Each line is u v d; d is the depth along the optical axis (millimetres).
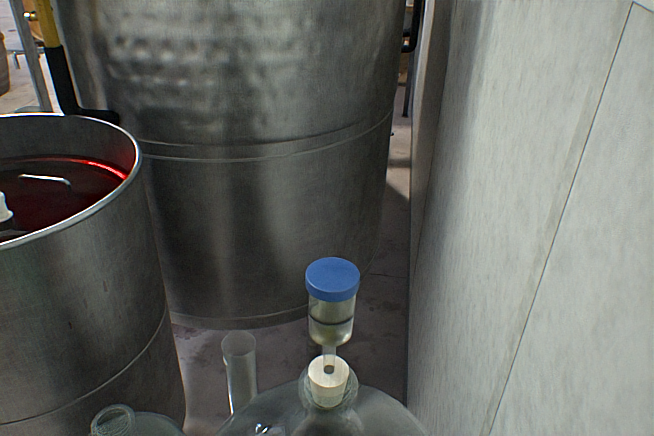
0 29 6332
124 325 1057
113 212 951
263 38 1168
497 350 581
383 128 1608
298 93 1272
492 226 677
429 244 1525
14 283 841
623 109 325
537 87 530
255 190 1383
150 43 1156
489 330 631
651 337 265
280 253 1523
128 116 1277
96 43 1199
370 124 1508
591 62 388
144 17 1126
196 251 1479
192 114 1241
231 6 1115
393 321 2278
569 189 404
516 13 666
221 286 1549
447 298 1027
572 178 400
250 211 1415
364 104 1430
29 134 1259
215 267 1509
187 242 1465
